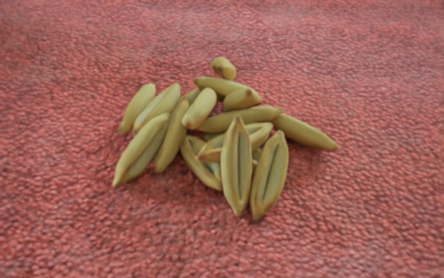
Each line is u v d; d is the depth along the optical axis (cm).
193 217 55.5
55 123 64.4
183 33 79.0
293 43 78.5
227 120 60.3
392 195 58.9
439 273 52.1
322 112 68.0
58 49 74.8
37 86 69.1
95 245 52.6
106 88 69.4
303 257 52.7
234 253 52.7
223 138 58.3
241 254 52.6
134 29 79.1
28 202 55.9
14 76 70.3
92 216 55.0
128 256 51.9
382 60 76.5
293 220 55.8
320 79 72.8
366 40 79.9
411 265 52.6
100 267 50.9
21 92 68.1
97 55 74.3
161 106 61.6
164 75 71.8
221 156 55.9
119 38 77.4
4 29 77.6
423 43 80.0
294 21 82.7
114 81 70.5
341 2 87.3
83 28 78.7
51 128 63.8
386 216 56.8
